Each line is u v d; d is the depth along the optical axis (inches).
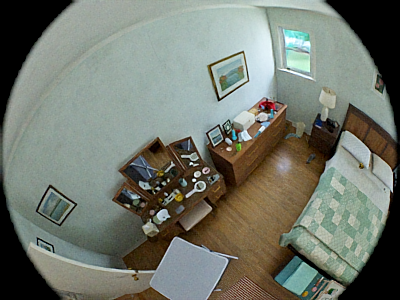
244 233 71.75
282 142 100.03
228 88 64.82
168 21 32.92
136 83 40.27
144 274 44.56
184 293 31.06
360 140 49.55
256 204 80.07
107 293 35.00
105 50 27.68
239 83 67.51
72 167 37.37
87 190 44.98
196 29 40.12
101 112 37.46
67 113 29.33
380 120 27.41
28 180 23.09
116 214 60.04
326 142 69.00
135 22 25.21
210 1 26.88
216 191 70.33
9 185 13.93
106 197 52.52
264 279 50.40
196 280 33.70
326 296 15.21
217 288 54.59
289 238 45.57
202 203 72.81
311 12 26.66
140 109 45.97
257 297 43.83
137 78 39.54
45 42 4.01
